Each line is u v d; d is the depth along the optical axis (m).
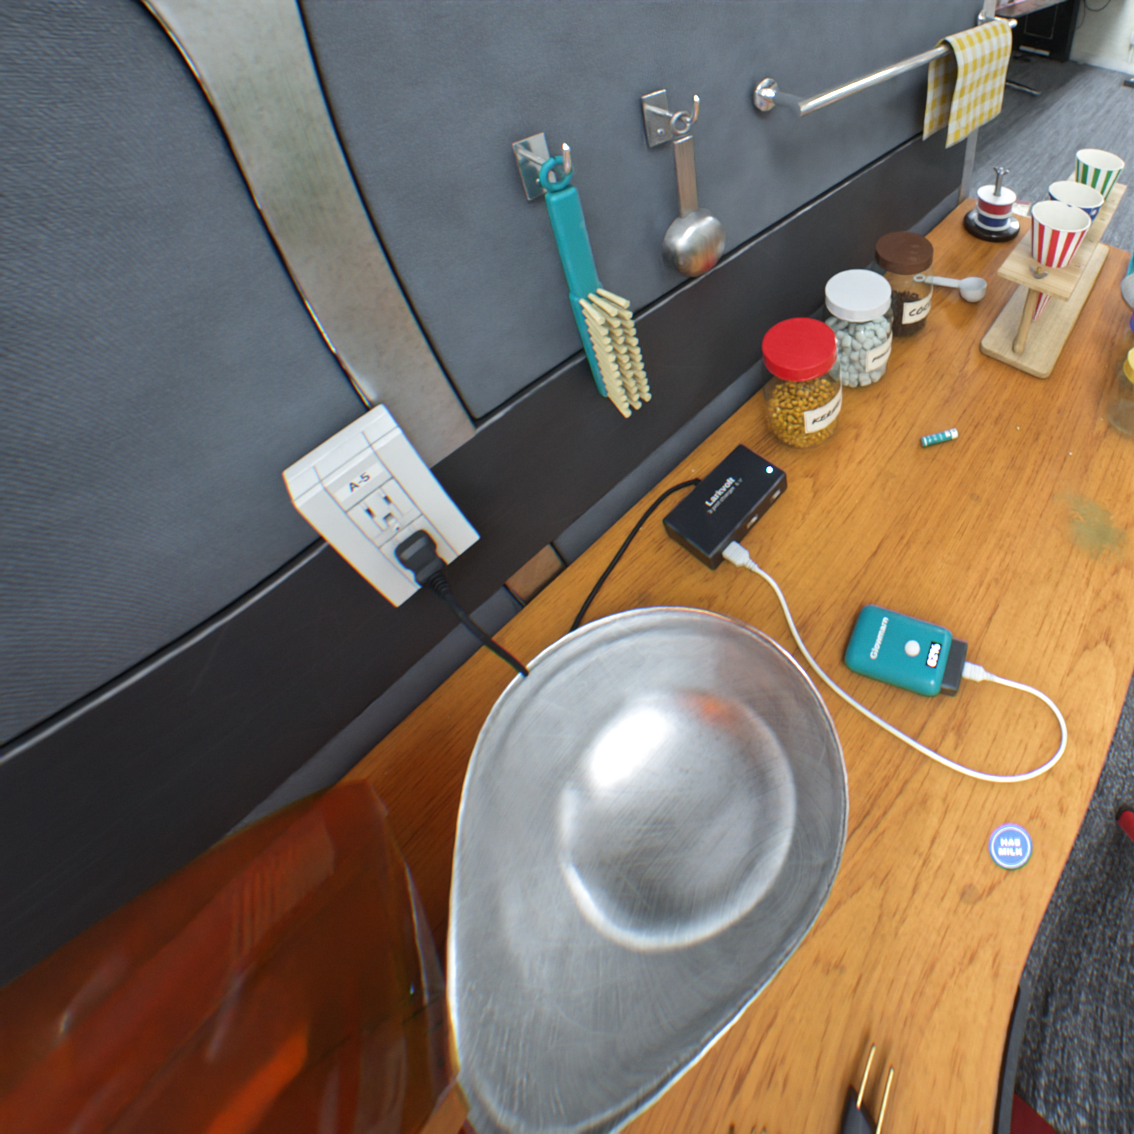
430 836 0.265
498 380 0.357
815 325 0.574
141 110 0.150
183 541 0.192
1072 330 0.788
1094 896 0.721
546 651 0.320
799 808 0.310
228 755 0.227
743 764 0.345
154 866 0.222
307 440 0.243
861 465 0.584
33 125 0.136
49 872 0.199
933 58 0.647
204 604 0.203
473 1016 0.180
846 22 0.578
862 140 0.690
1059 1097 0.545
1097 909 0.702
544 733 0.307
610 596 0.443
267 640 0.229
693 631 0.368
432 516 0.293
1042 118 3.903
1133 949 0.650
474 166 0.300
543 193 0.341
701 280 0.513
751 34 0.466
